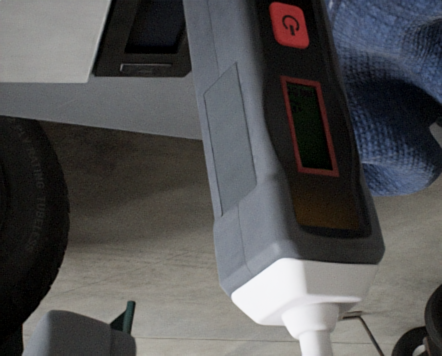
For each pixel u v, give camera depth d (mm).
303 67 199
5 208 1839
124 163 2475
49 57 334
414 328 3974
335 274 181
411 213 2987
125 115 423
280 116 191
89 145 2374
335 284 182
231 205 192
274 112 190
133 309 1818
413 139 343
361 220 189
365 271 184
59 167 1919
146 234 2859
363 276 184
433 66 333
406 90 350
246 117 191
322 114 196
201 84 207
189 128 439
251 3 198
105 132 2332
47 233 1837
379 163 345
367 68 346
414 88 349
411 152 343
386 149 341
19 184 1866
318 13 207
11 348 2111
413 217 3015
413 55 331
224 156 196
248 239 185
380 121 339
